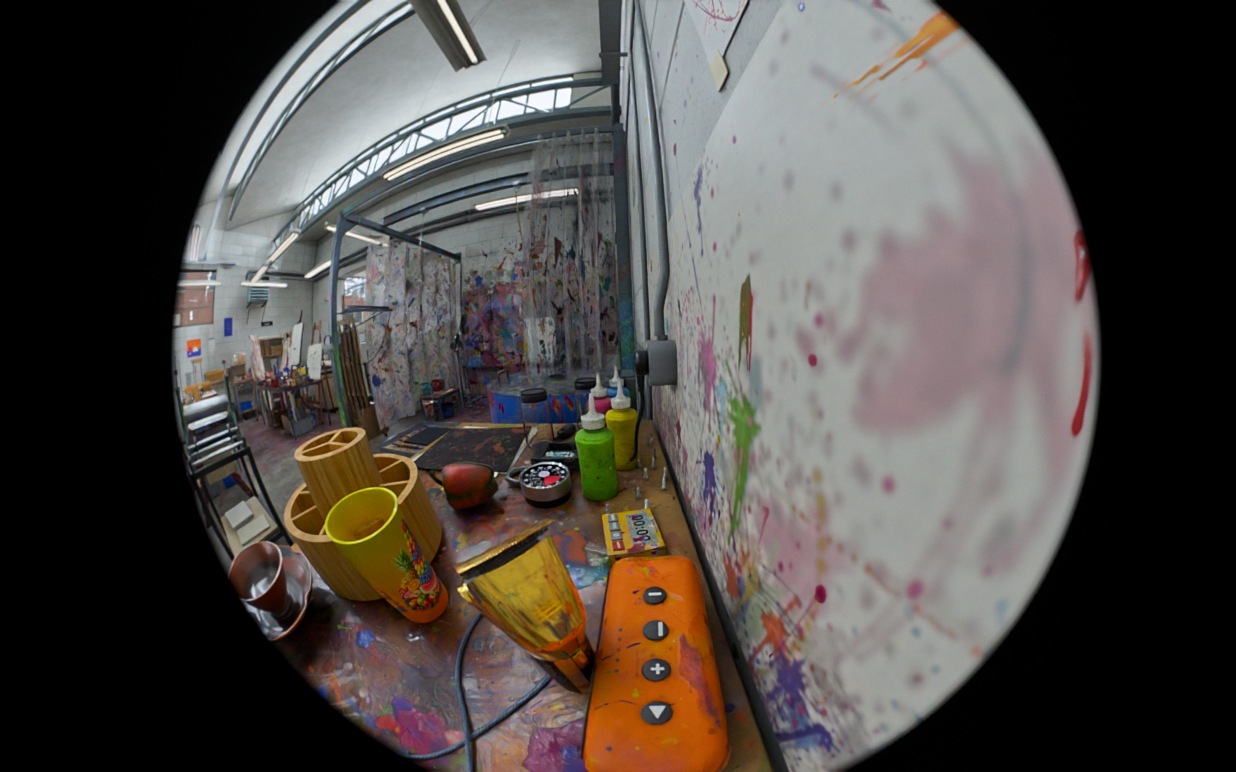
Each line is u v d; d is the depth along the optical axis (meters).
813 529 0.081
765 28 0.053
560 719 0.052
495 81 2.131
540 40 1.450
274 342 2.144
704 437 0.251
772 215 0.108
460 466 0.310
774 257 0.114
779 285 0.113
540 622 0.066
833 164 0.060
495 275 3.884
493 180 2.016
